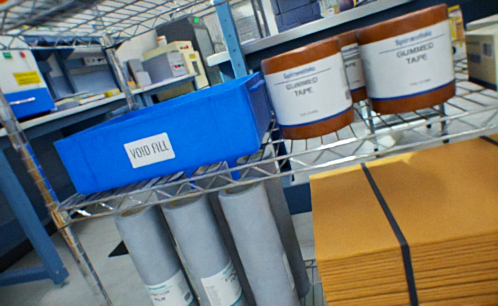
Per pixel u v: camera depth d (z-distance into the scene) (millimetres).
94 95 2406
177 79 3657
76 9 623
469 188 667
